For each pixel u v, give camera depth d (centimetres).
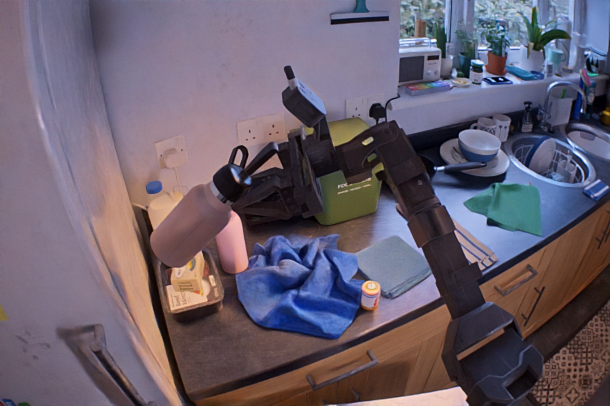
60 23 43.5
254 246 104.2
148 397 62.0
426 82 147.8
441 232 45.3
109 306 48.8
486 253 99.8
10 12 25.5
